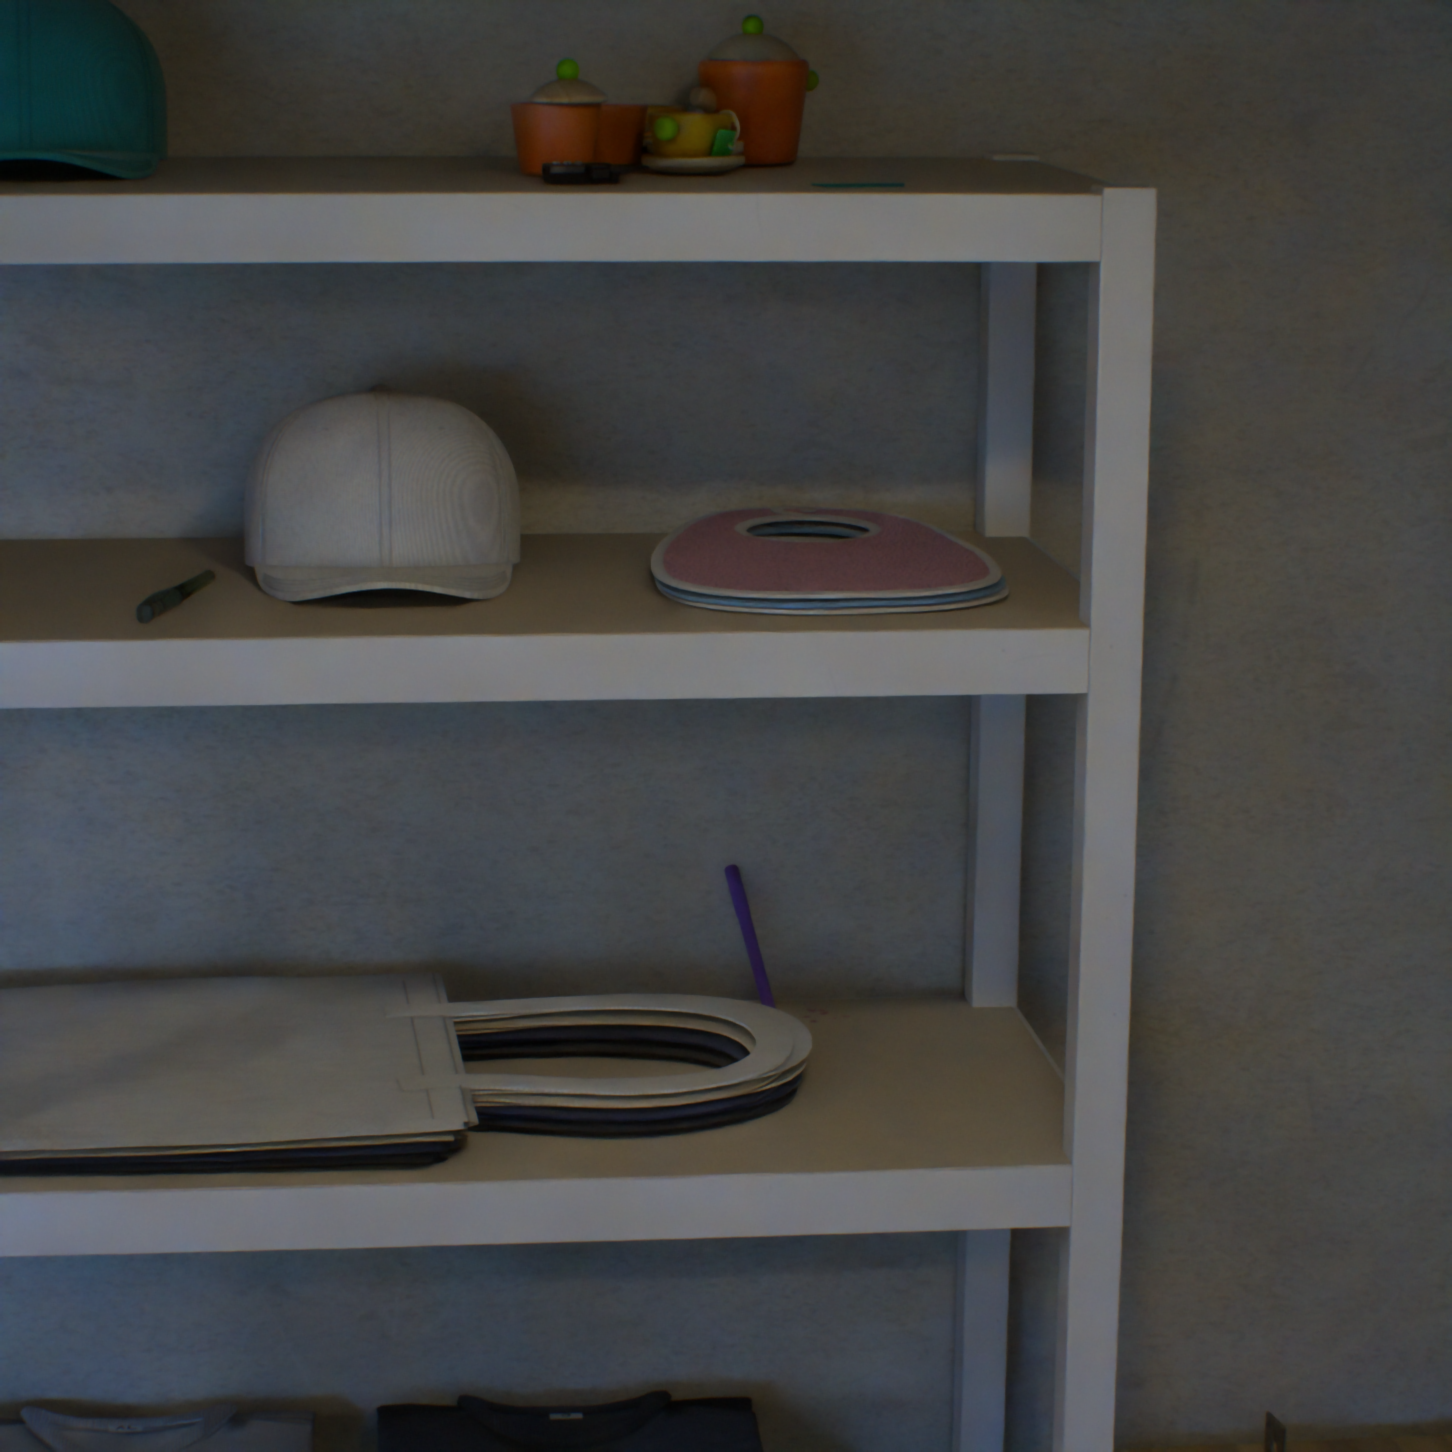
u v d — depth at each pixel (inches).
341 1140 89.96
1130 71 101.31
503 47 99.25
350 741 102.86
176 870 103.08
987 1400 107.01
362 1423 107.23
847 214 85.11
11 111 88.21
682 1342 107.81
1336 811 106.60
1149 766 105.66
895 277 101.81
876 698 104.31
